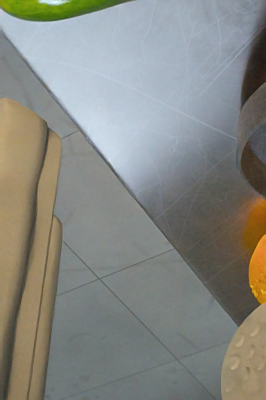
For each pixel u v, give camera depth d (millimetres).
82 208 1554
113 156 339
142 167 344
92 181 1501
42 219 95
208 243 384
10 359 76
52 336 1873
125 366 1982
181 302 1795
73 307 1792
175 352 1945
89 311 1806
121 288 1748
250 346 143
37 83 1326
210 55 302
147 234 1619
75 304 1784
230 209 366
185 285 1749
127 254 1663
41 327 83
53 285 89
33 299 84
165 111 322
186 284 1747
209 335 1897
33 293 85
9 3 253
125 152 338
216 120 326
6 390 73
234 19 291
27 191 96
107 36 294
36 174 100
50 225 95
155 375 2019
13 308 80
